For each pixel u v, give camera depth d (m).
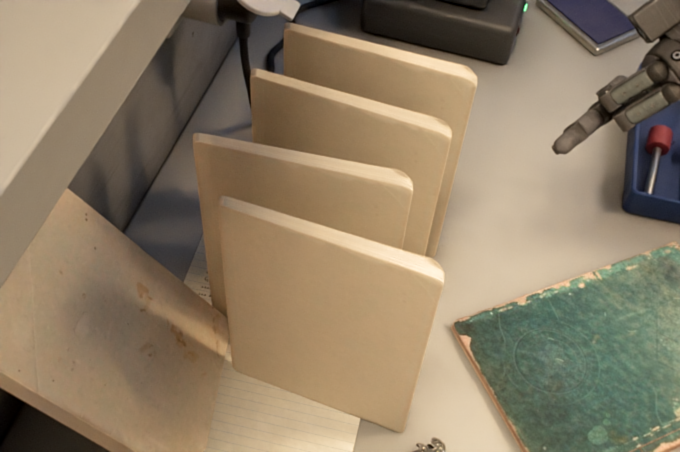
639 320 0.724
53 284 0.559
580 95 0.894
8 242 0.172
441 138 0.566
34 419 0.656
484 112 0.872
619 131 0.866
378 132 0.583
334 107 0.580
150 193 0.790
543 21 0.961
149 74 0.727
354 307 0.550
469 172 0.824
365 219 0.569
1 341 0.514
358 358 0.598
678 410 0.677
